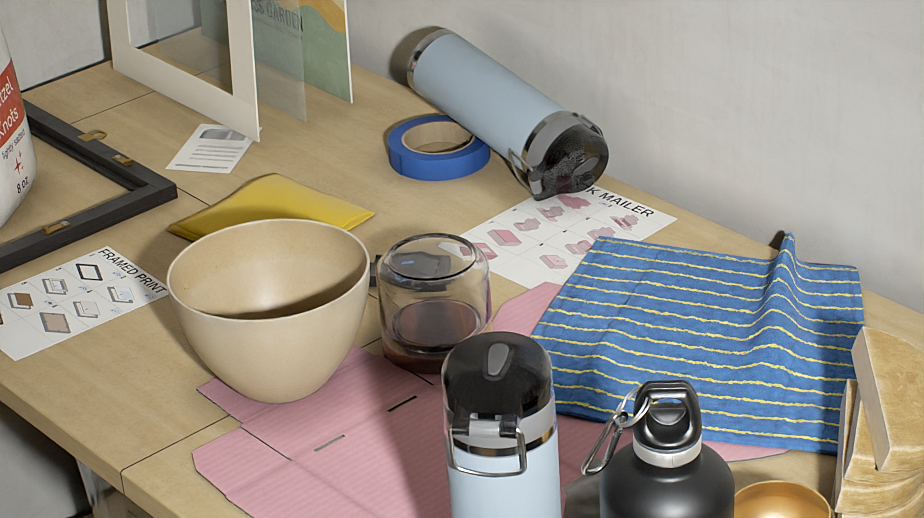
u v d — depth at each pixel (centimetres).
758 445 169.3
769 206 200.5
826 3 184.2
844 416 158.3
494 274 197.2
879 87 183.3
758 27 192.0
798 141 193.9
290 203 210.2
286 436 174.5
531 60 220.5
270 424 176.3
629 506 129.4
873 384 152.7
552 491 140.0
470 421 133.9
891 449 147.1
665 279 193.2
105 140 228.1
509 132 209.4
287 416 177.2
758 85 195.1
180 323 174.6
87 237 208.4
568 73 216.5
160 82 234.7
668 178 210.6
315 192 212.3
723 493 130.0
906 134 183.0
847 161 189.9
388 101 232.9
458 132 221.8
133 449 174.6
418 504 165.0
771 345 179.5
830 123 189.7
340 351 175.4
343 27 225.8
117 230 209.4
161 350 188.4
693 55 200.4
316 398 179.4
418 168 214.7
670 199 211.7
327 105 232.9
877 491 151.3
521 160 206.9
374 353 185.9
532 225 205.2
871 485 151.5
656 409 129.0
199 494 168.4
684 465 128.9
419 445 172.2
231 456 172.4
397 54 239.5
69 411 180.4
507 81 212.5
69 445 178.5
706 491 129.3
